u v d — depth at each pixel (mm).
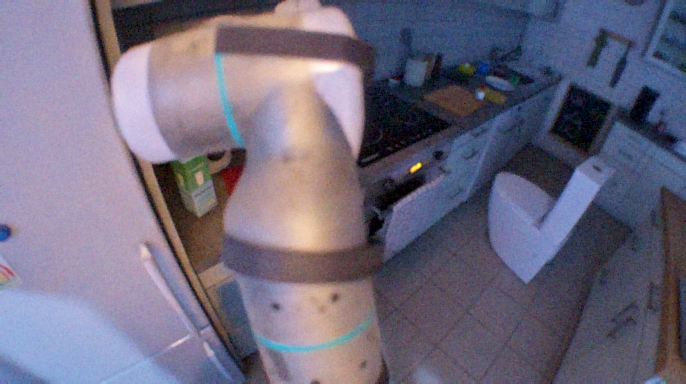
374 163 1044
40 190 323
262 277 177
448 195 1797
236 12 963
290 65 182
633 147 1934
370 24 1408
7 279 324
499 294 1676
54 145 313
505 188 1795
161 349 703
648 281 874
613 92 2274
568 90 2651
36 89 264
